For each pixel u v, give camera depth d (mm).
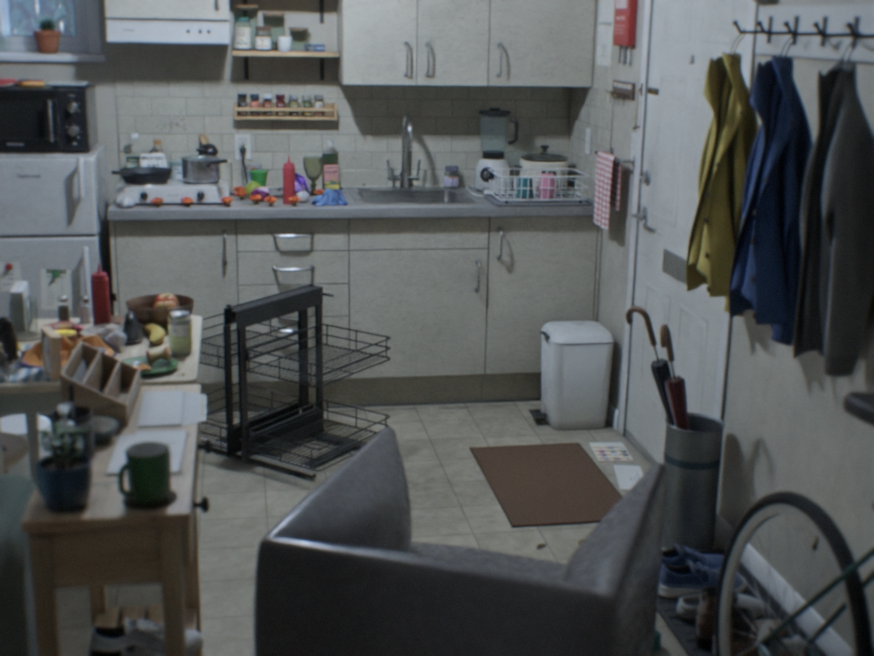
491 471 4457
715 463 3741
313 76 5283
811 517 2502
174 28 4842
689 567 3543
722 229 3477
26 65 5062
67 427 2237
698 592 3497
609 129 4954
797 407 3352
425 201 5395
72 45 5143
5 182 4606
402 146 5356
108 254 5096
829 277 2880
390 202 5368
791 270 3190
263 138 5310
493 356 5166
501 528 3975
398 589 2117
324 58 5271
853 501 3057
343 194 5218
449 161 5486
